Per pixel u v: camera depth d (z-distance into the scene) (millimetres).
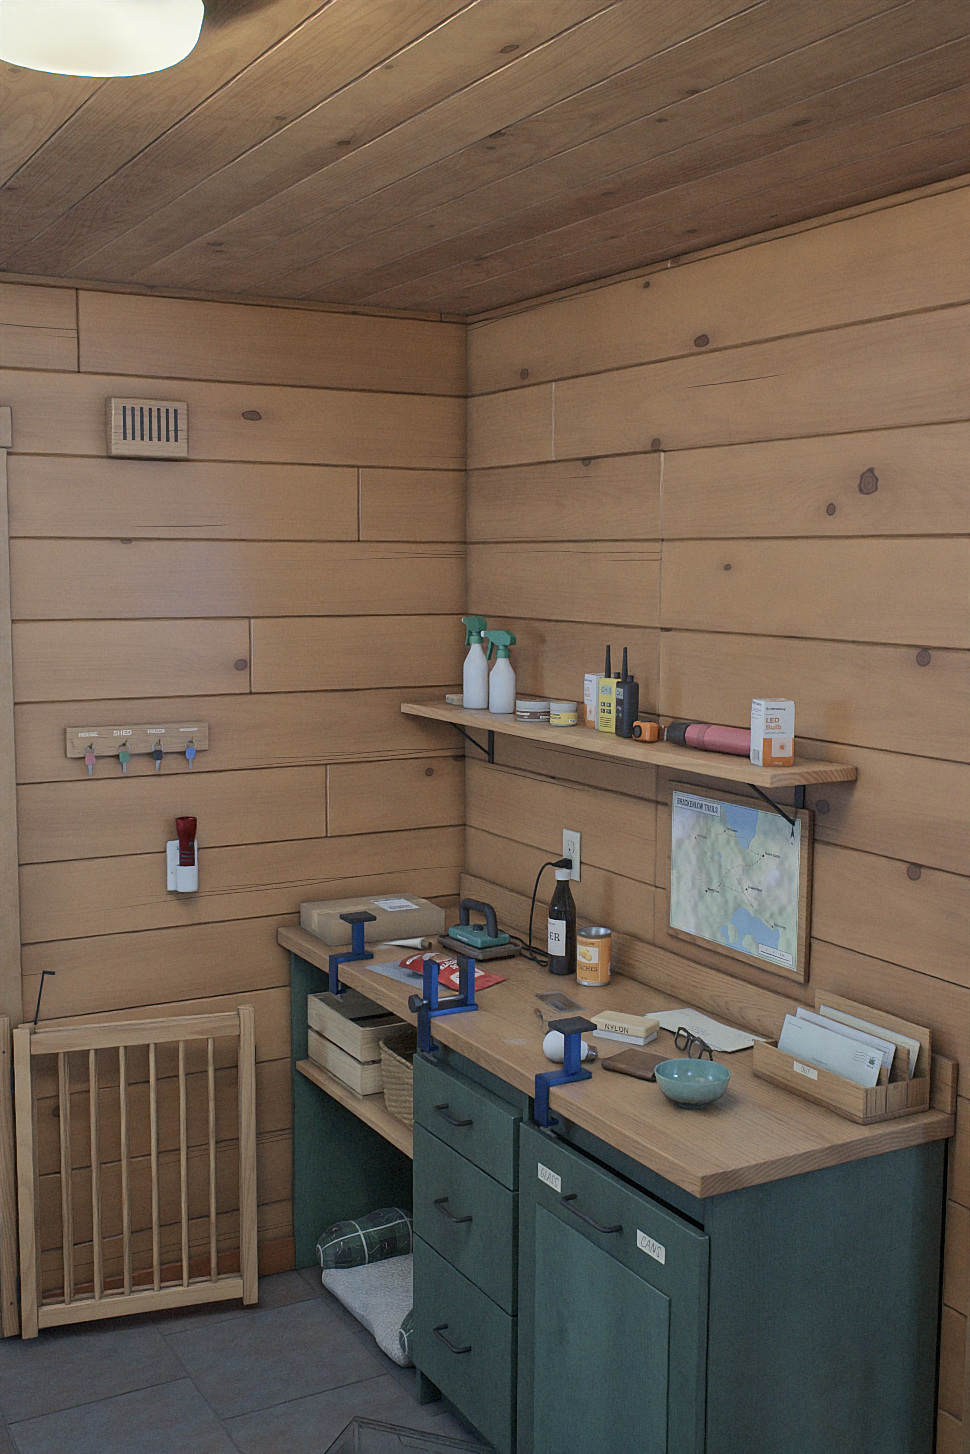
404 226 2830
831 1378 2464
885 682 2626
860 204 2623
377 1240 3790
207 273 3308
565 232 2874
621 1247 2496
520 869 3767
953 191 2438
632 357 3239
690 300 3053
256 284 3438
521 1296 2800
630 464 3264
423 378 3824
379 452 3786
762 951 2929
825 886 2787
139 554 3516
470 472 3891
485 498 3829
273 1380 3356
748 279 2893
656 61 1886
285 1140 3849
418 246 3010
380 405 3774
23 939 3475
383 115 2122
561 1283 2663
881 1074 2490
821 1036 2616
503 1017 3044
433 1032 3034
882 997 2669
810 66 1902
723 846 3020
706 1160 2324
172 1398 3282
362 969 3394
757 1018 2950
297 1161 3846
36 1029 3448
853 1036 2602
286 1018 3816
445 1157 3048
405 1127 3373
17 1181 3508
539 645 3634
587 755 3471
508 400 3706
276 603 3693
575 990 3238
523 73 1935
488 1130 2882
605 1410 2556
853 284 2647
